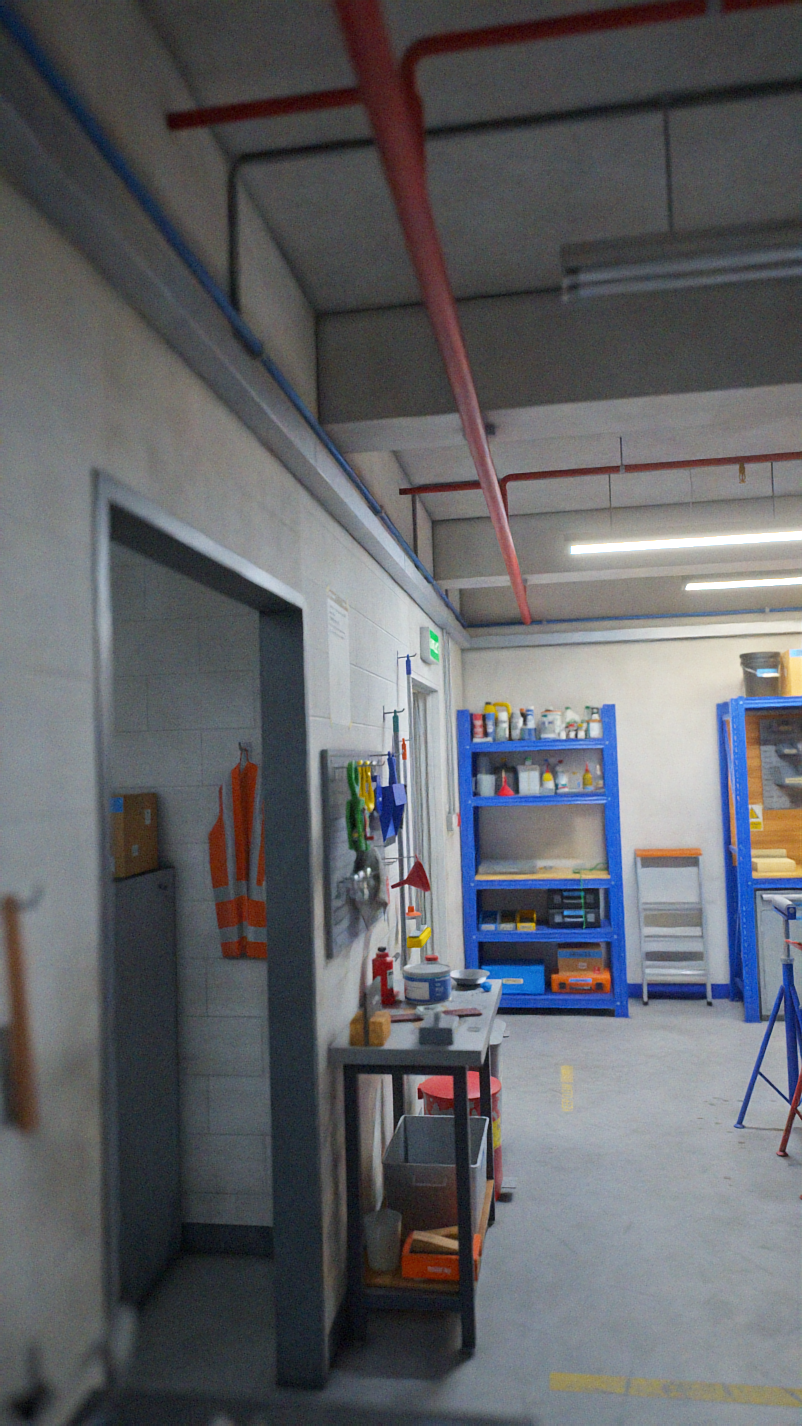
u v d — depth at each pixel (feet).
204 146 6.919
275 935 8.924
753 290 9.338
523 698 23.051
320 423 9.960
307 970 8.861
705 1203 12.016
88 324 5.065
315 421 9.048
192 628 11.559
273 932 8.928
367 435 10.304
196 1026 11.320
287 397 8.384
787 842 21.705
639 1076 16.848
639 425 10.257
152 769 11.554
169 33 6.142
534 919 22.217
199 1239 11.191
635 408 9.751
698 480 16.564
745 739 20.262
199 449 6.584
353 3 4.050
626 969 20.705
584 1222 11.623
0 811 4.105
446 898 18.714
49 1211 4.359
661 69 6.602
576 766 22.782
